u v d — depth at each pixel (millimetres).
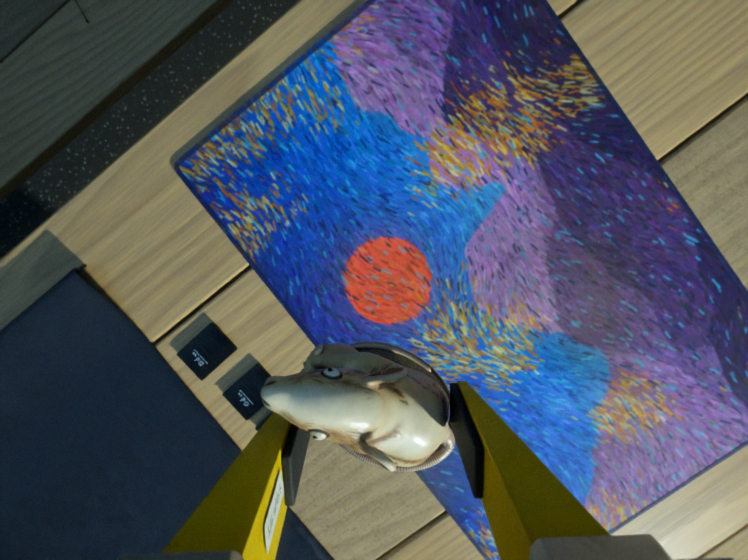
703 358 355
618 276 349
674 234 344
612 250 347
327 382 96
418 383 123
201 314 364
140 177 352
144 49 629
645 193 341
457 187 344
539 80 333
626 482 369
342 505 381
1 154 652
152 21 624
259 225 352
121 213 356
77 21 627
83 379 372
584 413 363
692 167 341
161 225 356
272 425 107
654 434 364
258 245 354
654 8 328
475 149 341
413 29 331
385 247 351
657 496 370
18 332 354
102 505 385
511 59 332
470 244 349
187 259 359
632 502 371
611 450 366
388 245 351
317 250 353
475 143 340
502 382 362
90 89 637
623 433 364
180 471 379
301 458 111
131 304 365
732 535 694
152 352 368
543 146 339
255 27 1067
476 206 346
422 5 329
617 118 335
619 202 342
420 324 358
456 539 382
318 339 362
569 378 360
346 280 355
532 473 86
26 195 1130
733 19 327
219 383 371
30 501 386
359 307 358
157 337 369
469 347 359
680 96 335
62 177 1122
